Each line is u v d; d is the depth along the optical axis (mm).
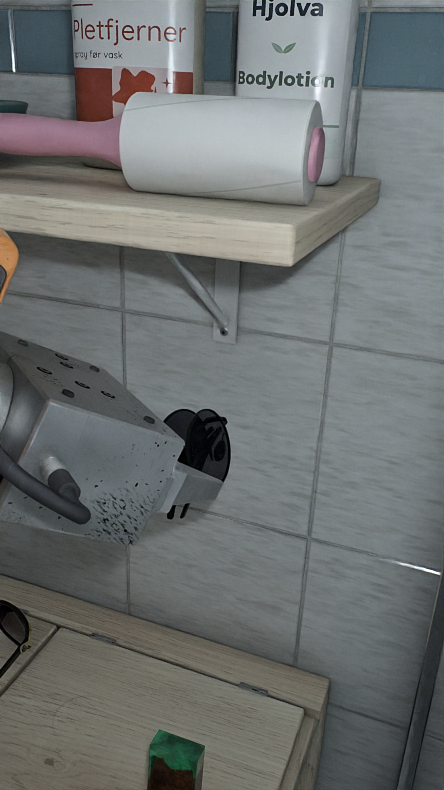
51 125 386
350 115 510
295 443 629
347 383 589
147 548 744
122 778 602
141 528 349
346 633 689
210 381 637
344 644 695
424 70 481
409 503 609
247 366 618
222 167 352
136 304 635
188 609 755
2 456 264
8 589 820
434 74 480
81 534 332
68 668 713
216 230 324
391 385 575
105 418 316
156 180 371
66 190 381
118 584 781
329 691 725
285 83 428
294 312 582
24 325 692
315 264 560
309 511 652
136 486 338
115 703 675
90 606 799
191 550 722
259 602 715
